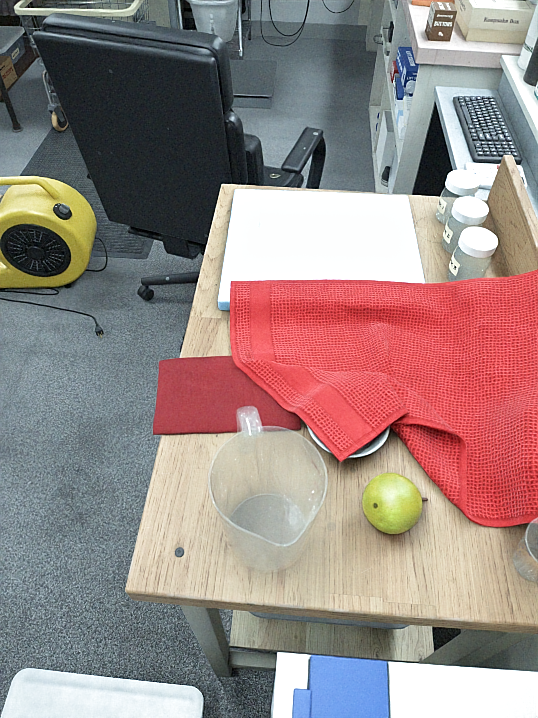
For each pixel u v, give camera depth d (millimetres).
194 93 1098
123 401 1828
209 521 646
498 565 615
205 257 944
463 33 1695
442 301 844
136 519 1569
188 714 1113
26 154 2796
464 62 1656
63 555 1499
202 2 3169
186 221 1467
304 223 967
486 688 567
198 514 651
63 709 1114
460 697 562
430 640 1193
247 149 1610
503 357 753
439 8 1603
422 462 686
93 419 1781
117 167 1374
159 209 1463
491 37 1658
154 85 1114
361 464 696
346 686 565
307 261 903
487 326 786
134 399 1833
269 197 1016
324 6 3632
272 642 1189
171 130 1205
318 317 842
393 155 2370
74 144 2848
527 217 866
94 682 1144
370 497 612
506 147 1413
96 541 1526
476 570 612
